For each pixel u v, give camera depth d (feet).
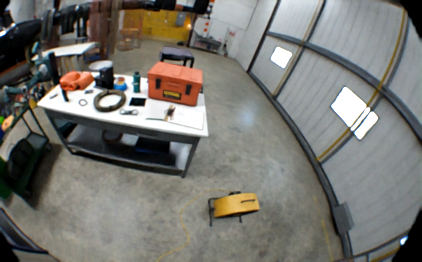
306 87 10.084
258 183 6.009
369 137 4.026
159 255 2.753
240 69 22.449
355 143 5.066
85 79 3.075
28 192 1.469
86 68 9.357
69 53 3.830
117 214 3.292
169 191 4.644
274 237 3.936
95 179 3.814
